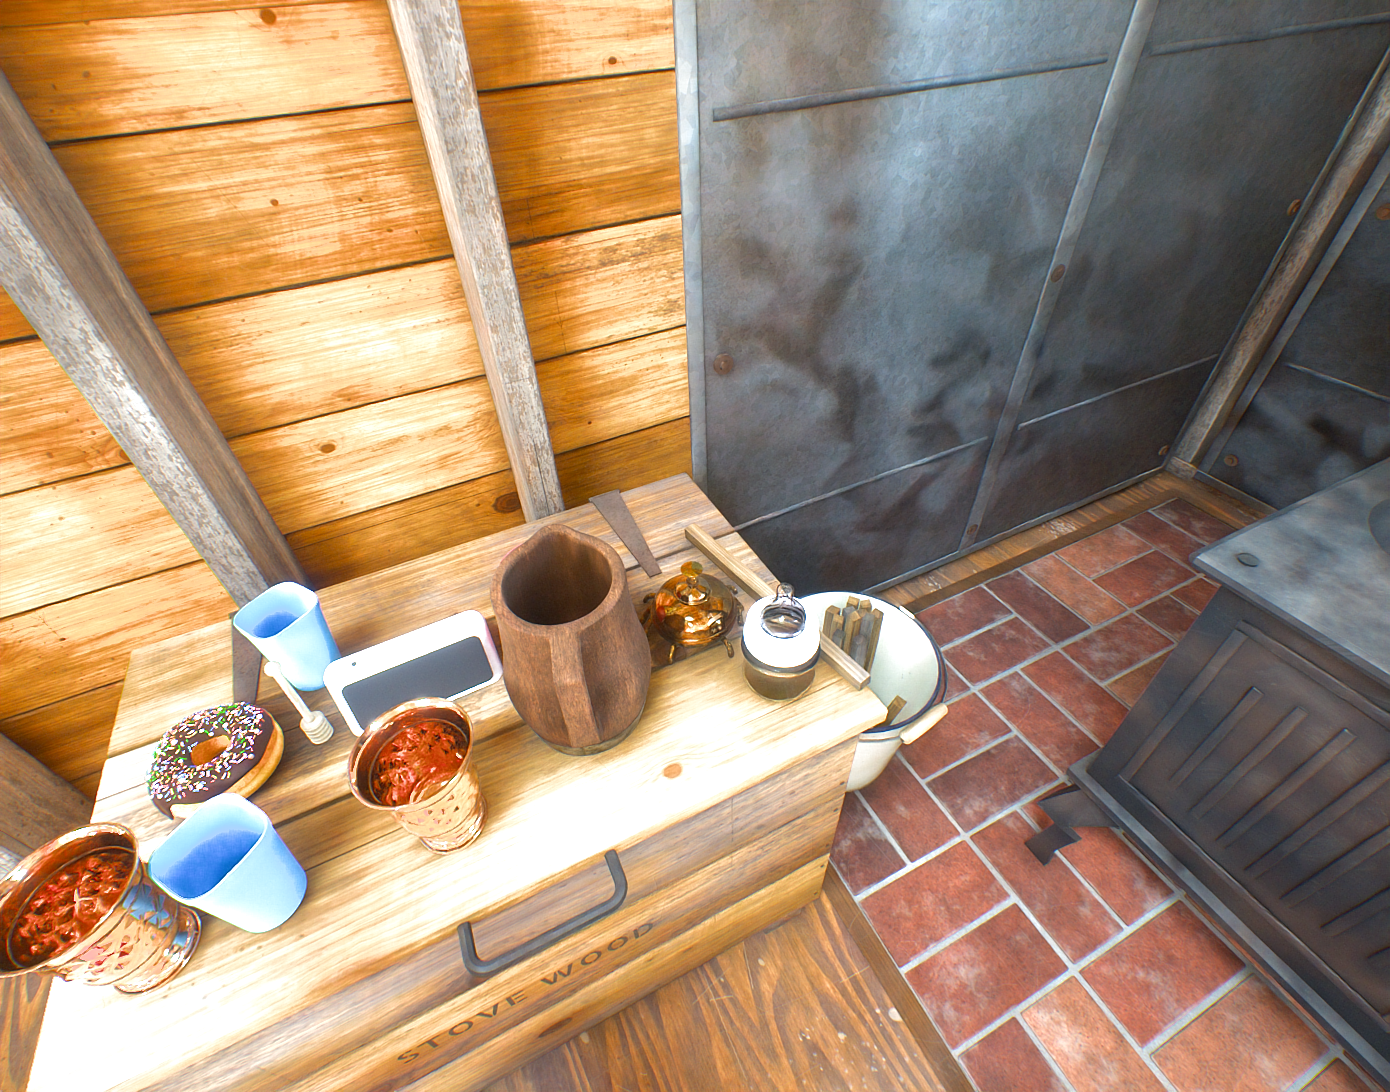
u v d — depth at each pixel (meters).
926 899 0.939
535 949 0.473
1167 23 0.833
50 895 0.434
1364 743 0.544
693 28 0.603
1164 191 1.016
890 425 1.062
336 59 0.646
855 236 0.819
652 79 0.777
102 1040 0.439
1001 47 0.753
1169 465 1.657
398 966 0.515
